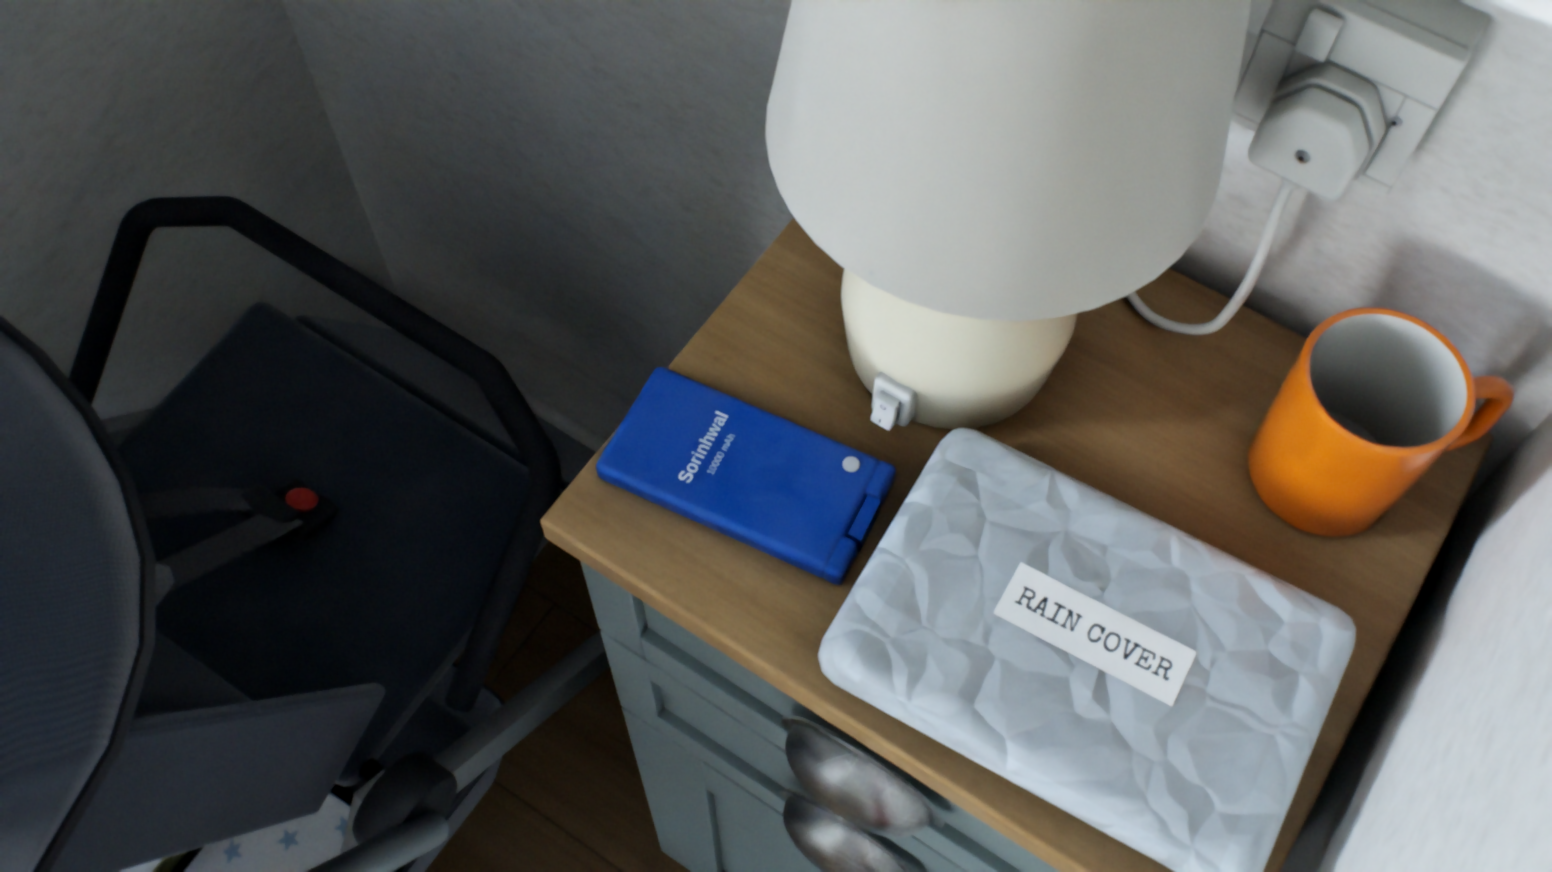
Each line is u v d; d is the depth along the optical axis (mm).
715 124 1006
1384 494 691
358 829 958
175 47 1175
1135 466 756
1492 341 743
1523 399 761
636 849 1486
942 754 681
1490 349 747
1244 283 728
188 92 1212
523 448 979
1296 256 778
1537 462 716
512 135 1193
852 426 765
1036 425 767
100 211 1195
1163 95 512
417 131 1291
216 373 1170
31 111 1086
